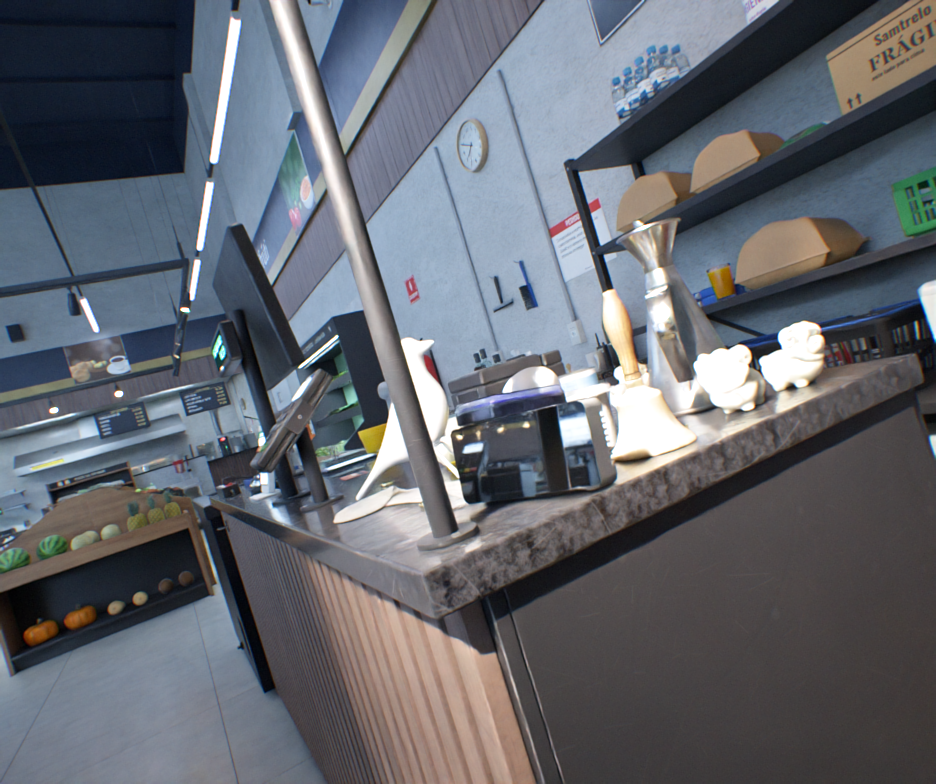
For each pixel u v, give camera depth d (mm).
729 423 606
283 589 1285
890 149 1865
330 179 473
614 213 2884
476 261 4037
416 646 554
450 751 551
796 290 2226
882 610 624
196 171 11848
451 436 587
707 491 542
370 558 514
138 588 5109
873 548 630
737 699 528
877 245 1961
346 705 986
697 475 526
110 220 12390
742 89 2156
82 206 12206
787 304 2270
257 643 2534
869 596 618
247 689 2747
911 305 1736
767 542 567
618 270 2961
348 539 612
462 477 582
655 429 572
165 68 10921
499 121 3438
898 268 1928
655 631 500
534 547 449
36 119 11292
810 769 554
